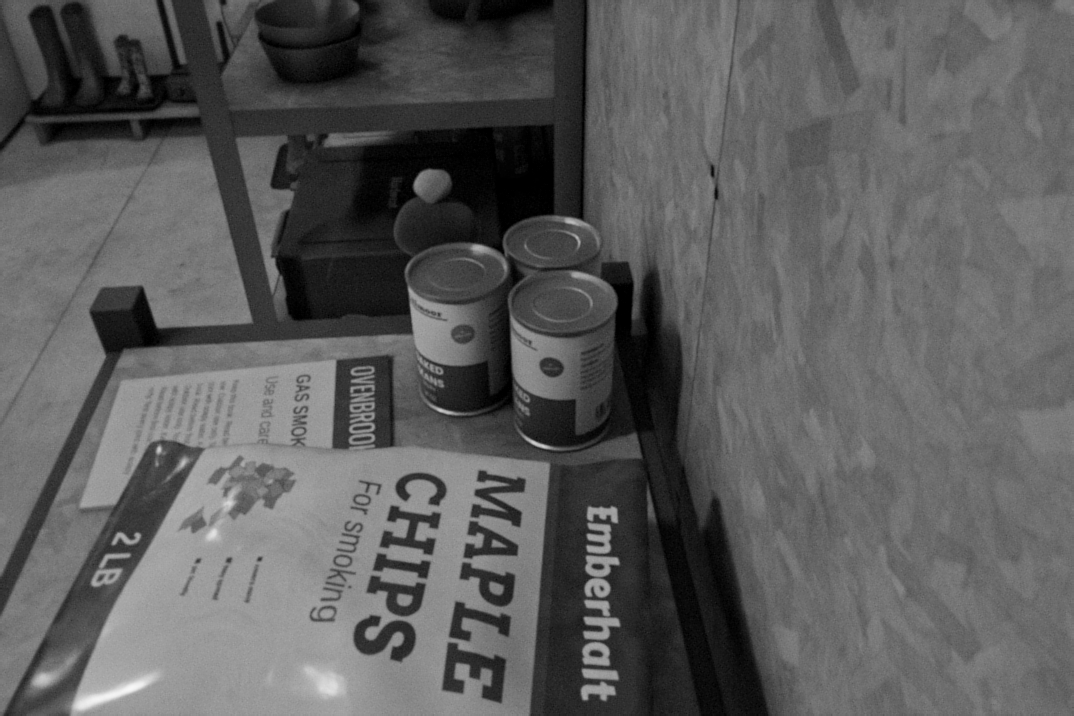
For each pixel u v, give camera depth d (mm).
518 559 483
